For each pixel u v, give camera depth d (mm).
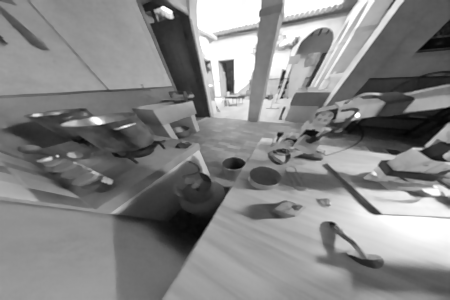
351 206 211
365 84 1642
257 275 140
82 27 973
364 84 1646
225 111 3848
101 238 263
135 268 218
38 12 798
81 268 168
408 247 158
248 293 128
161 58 1582
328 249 159
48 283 131
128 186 469
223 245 167
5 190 253
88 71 1085
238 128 2409
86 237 242
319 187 250
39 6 798
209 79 6264
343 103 165
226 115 3382
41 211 261
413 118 1537
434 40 1198
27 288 119
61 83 984
